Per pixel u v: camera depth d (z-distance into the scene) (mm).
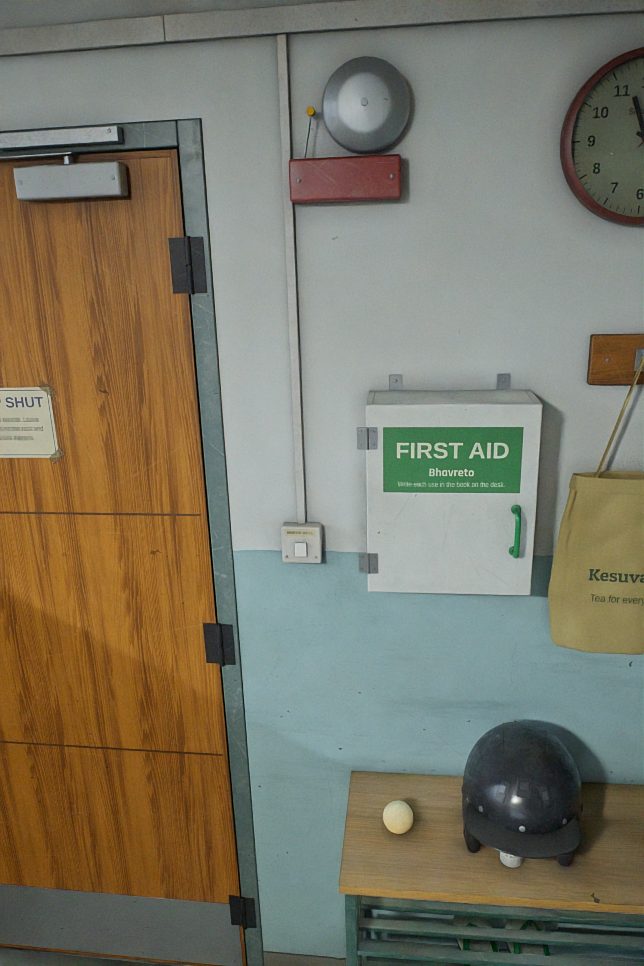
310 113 1201
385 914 1771
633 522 1307
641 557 1326
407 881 1348
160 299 1366
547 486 1389
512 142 1213
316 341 1356
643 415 1326
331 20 1174
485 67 1183
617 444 1348
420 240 1279
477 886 1331
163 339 1389
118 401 1439
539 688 1526
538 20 1153
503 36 1166
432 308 1312
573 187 1194
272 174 1274
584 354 1306
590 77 1141
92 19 1230
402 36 1183
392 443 1263
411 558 1326
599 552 1337
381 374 1361
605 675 1499
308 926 1813
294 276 1312
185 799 1732
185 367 1401
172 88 1249
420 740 1601
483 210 1251
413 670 1548
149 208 1317
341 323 1340
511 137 1211
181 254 1334
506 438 1237
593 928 1709
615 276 1259
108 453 1476
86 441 1474
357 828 1478
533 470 1249
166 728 1673
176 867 1804
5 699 1704
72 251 1358
